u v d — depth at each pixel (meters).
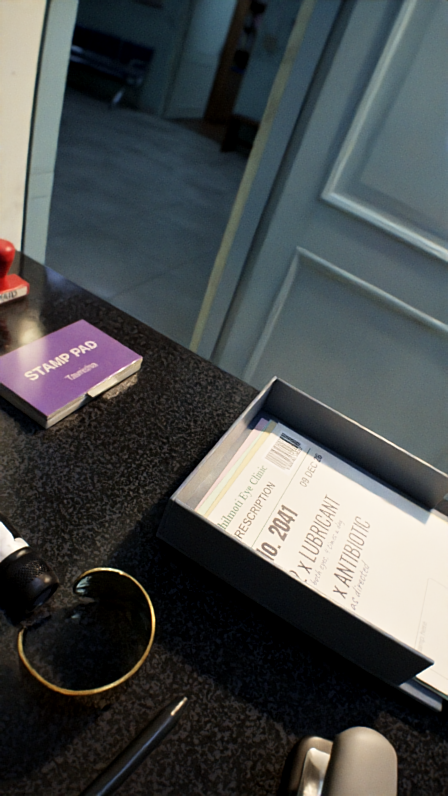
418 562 0.326
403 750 0.239
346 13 1.033
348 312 1.363
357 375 1.445
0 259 0.385
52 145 0.497
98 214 2.950
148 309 2.287
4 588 0.223
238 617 0.272
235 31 6.045
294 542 0.305
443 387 1.339
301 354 1.498
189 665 0.242
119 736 0.206
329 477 0.363
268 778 0.211
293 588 0.252
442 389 1.343
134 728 0.211
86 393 0.351
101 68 5.272
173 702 0.218
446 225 1.138
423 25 0.951
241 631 0.266
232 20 5.985
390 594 0.298
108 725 0.208
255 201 1.355
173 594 0.269
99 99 5.764
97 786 0.180
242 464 0.344
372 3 0.968
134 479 0.322
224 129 6.700
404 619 0.287
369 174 1.163
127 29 5.475
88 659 0.228
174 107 6.044
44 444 0.319
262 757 0.218
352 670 0.268
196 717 0.223
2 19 0.359
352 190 1.204
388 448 0.371
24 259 0.488
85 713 0.204
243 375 1.631
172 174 4.116
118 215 3.037
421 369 1.344
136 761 0.192
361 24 1.001
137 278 2.483
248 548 0.253
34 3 0.375
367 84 1.056
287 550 0.298
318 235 1.294
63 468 0.310
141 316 2.221
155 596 0.265
